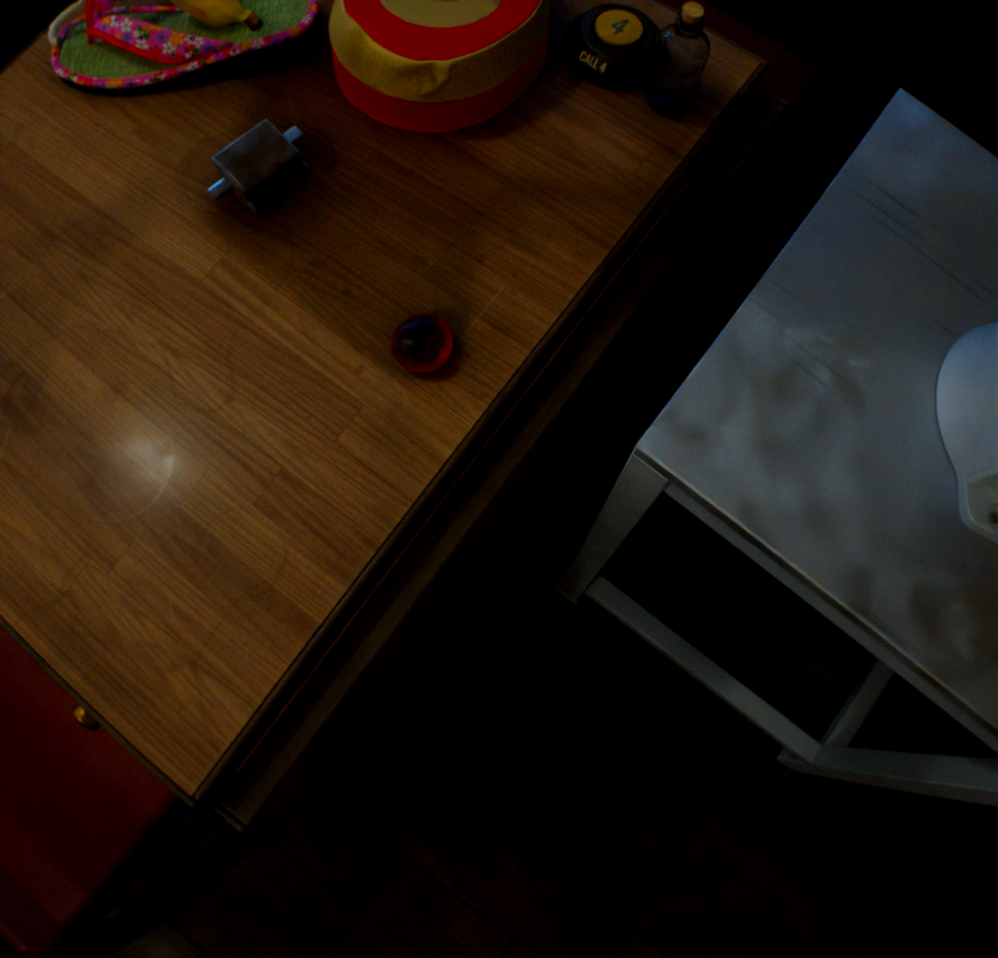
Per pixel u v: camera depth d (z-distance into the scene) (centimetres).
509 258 59.2
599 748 117.1
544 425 59.0
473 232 59.7
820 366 53.7
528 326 57.8
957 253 56.5
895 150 58.7
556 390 59.7
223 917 109.1
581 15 63.1
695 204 64.1
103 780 72.7
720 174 64.9
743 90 63.9
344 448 55.3
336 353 57.1
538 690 119.2
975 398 49.4
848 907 110.8
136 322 57.5
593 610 122.3
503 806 114.6
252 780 52.2
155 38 59.6
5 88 63.5
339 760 72.5
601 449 128.9
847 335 54.4
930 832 113.7
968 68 94.5
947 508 51.3
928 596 49.8
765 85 96.8
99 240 59.3
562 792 115.3
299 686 53.8
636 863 112.7
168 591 52.5
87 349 56.9
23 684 74.8
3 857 70.1
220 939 108.2
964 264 56.2
